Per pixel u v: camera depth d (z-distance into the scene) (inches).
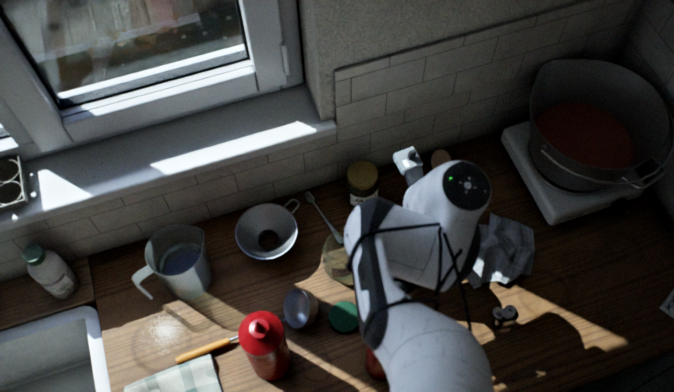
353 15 41.99
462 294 31.79
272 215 54.94
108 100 47.22
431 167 59.07
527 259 53.84
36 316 52.85
